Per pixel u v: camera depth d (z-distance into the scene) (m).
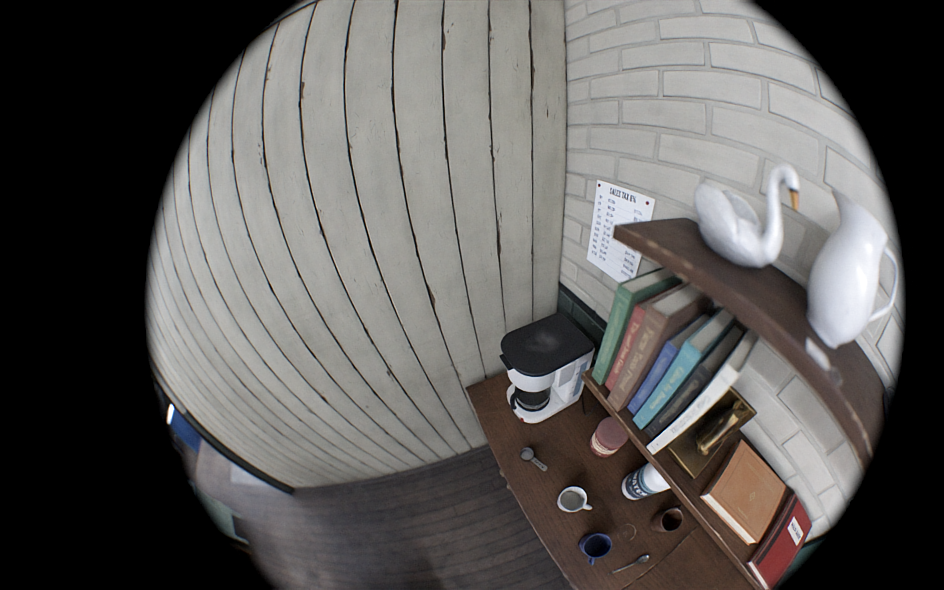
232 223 0.226
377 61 0.244
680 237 0.268
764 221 0.223
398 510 1.014
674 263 0.224
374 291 0.584
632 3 0.146
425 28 0.230
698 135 0.268
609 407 0.426
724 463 0.264
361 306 0.584
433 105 0.387
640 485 0.456
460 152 0.492
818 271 0.100
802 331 0.113
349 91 0.261
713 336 0.257
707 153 0.270
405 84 0.321
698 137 0.271
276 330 0.446
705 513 0.207
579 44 0.348
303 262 0.425
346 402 0.728
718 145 0.243
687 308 0.281
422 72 0.318
